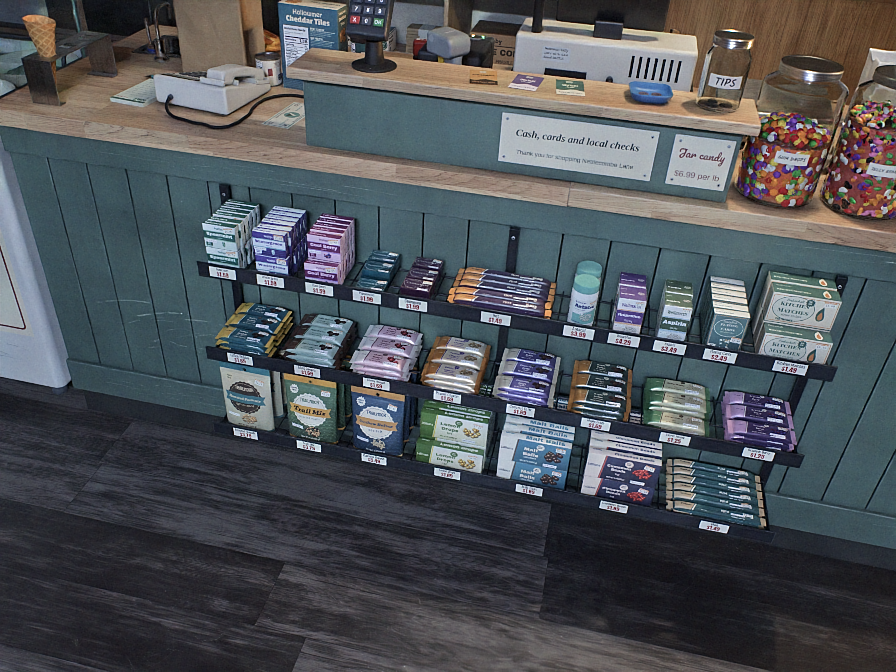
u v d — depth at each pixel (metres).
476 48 1.847
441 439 1.833
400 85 1.526
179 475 2.146
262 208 1.793
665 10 1.640
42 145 1.815
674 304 1.520
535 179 1.598
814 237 1.517
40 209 1.938
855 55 3.367
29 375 2.297
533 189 1.591
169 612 1.805
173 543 1.962
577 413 1.674
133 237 1.923
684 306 1.516
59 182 1.879
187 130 1.718
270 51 2.175
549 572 1.944
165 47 2.251
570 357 1.834
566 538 2.032
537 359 1.775
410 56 2.222
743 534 1.730
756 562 1.998
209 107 1.788
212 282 1.946
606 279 1.699
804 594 1.926
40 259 2.031
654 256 1.644
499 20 3.621
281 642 1.757
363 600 1.855
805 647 1.809
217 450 2.229
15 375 2.311
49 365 2.255
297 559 1.940
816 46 3.381
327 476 2.168
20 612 1.787
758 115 1.465
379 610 1.835
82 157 1.809
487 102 1.507
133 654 1.718
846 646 1.816
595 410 1.676
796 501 1.908
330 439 1.887
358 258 1.811
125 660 1.706
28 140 1.816
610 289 1.710
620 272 1.610
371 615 1.823
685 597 1.903
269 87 1.916
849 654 1.799
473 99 1.509
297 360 1.789
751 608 1.887
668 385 1.731
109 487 2.100
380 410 1.803
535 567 1.954
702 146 1.494
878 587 1.954
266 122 1.776
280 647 1.747
